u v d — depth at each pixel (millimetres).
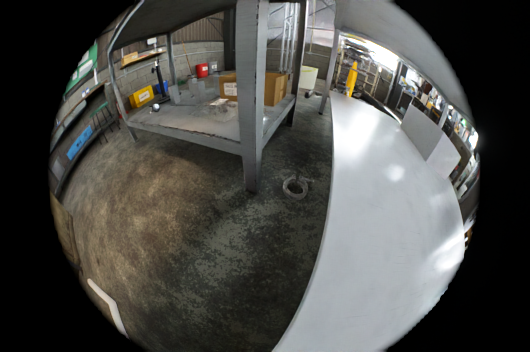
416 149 390
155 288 200
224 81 478
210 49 2627
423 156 341
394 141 380
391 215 169
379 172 245
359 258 129
